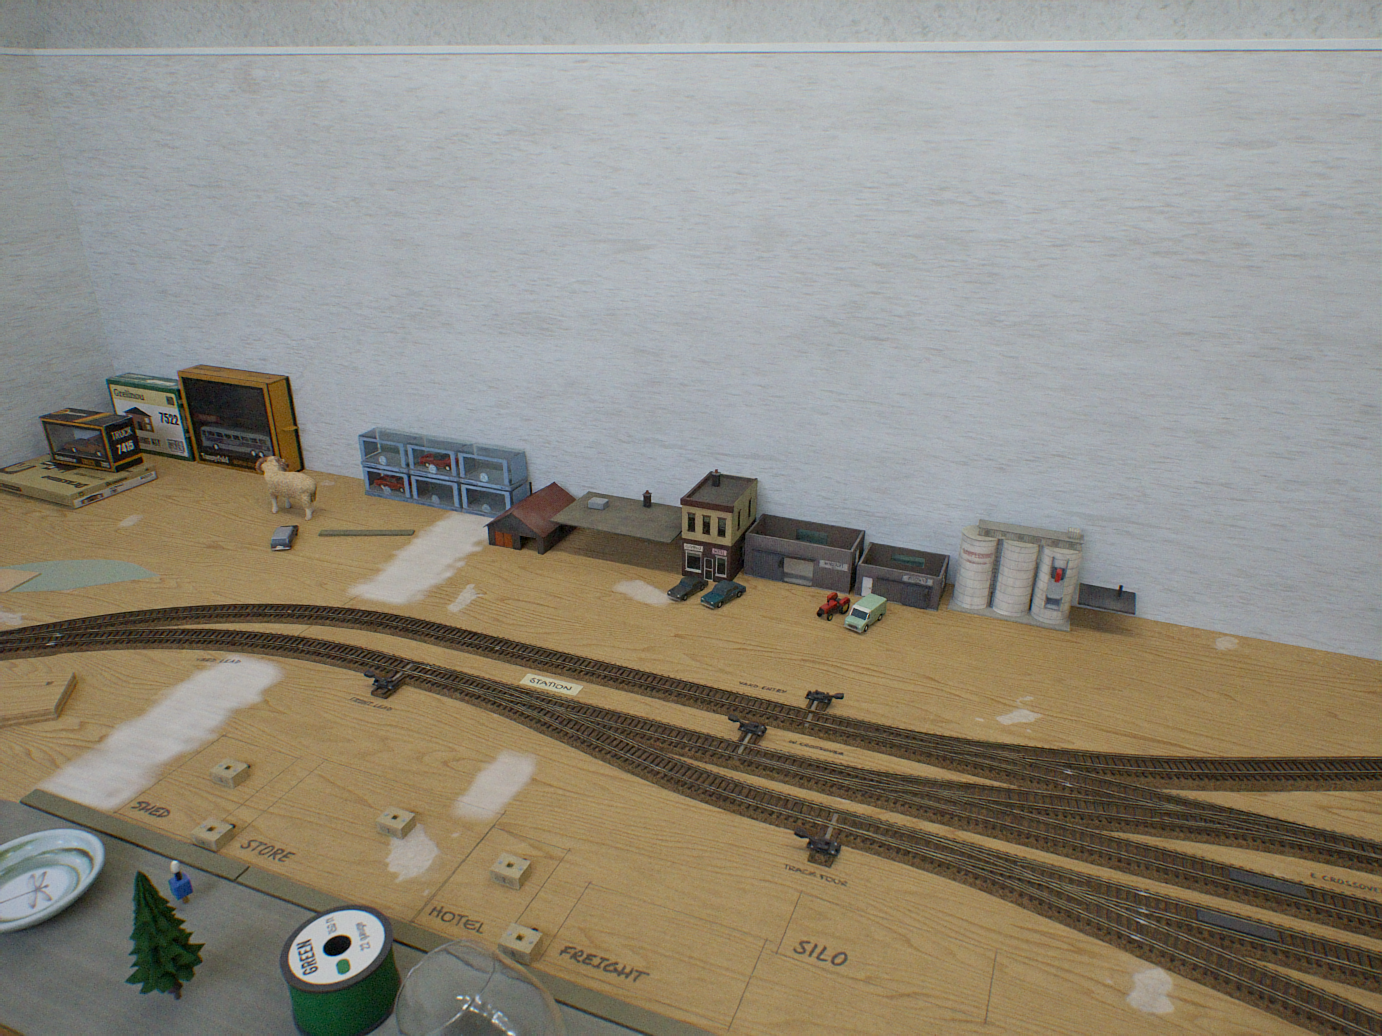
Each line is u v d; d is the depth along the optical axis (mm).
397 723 869
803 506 1168
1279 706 912
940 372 1043
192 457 1476
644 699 909
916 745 838
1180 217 902
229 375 1393
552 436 1266
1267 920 671
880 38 957
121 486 1361
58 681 901
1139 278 935
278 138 1243
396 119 1169
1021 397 1021
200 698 900
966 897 687
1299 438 937
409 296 1264
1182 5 856
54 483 1330
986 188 954
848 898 685
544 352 1220
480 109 1123
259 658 966
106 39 1311
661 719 880
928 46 923
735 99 1011
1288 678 957
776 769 809
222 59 1228
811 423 1122
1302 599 995
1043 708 904
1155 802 772
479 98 1118
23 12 1321
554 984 611
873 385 1076
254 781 793
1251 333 917
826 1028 588
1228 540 999
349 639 1002
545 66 1073
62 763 811
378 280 1272
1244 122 855
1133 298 944
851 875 705
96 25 1308
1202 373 947
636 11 1034
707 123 1031
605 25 1053
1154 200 904
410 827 740
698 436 1184
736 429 1161
